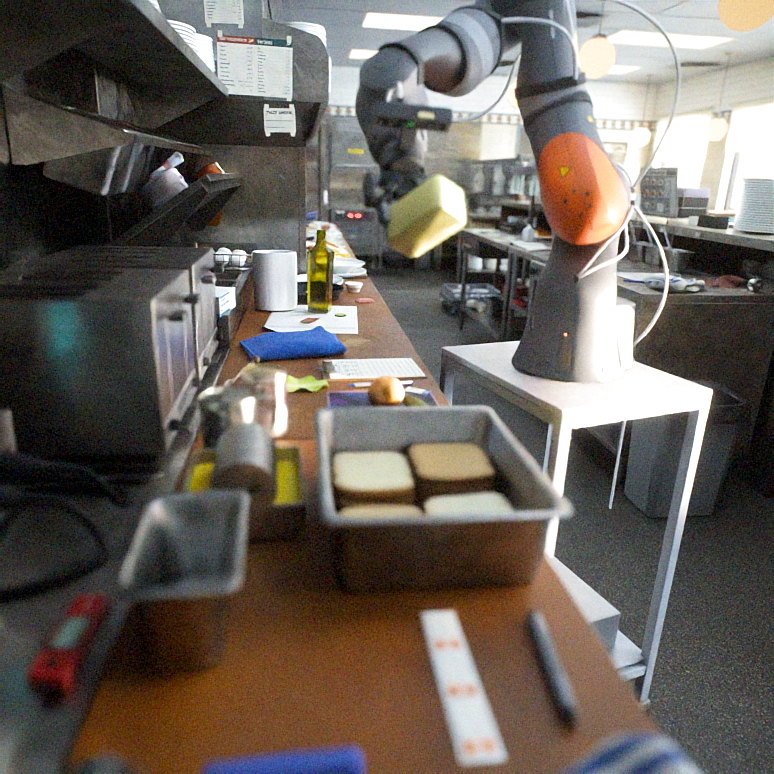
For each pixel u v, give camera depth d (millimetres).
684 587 2165
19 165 1313
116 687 544
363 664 580
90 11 1122
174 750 488
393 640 611
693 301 2613
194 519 667
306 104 2471
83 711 520
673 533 1410
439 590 687
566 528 2505
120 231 2043
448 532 658
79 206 1667
